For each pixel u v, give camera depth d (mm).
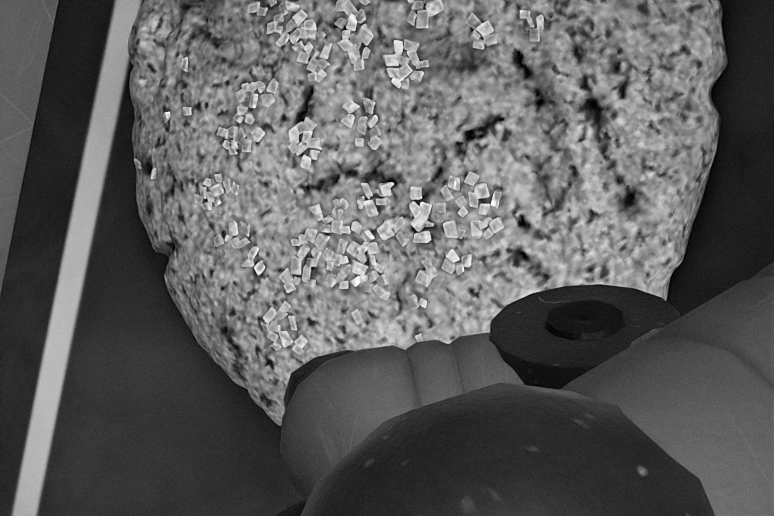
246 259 214
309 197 208
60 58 246
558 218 198
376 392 121
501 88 197
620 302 128
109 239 244
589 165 196
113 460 246
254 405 236
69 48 245
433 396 121
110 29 242
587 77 195
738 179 205
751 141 204
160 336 242
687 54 196
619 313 125
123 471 246
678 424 74
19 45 251
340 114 206
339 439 121
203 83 216
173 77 220
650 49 195
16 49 251
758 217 204
